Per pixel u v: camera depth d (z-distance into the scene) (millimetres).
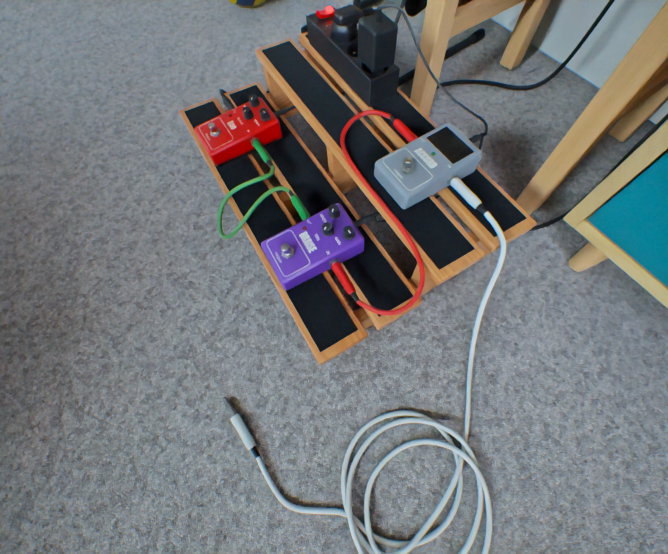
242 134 460
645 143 284
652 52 294
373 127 466
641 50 299
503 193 397
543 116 618
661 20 278
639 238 332
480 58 695
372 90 438
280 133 487
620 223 340
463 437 377
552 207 526
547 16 662
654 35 287
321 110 458
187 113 528
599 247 375
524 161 569
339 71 483
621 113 353
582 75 666
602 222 356
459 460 363
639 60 304
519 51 640
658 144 276
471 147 376
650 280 345
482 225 376
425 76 524
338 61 471
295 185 464
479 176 406
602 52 618
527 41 630
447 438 377
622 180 315
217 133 460
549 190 461
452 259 355
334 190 460
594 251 427
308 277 387
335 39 462
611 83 331
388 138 450
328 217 396
